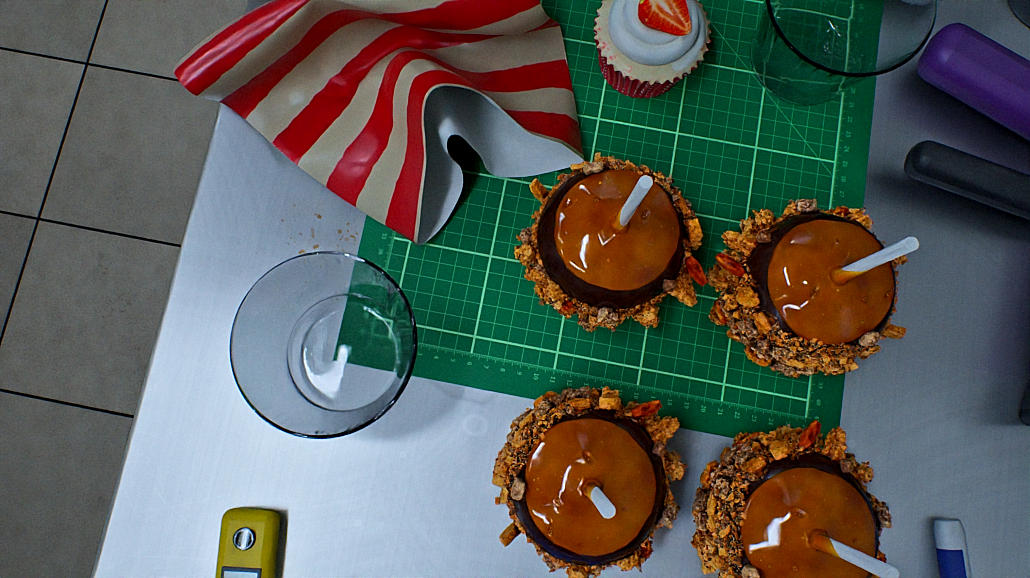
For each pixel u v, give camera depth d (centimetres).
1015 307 46.8
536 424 39.5
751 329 41.1
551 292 41.0
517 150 48.1
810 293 39.2
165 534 44.2
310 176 48.2
